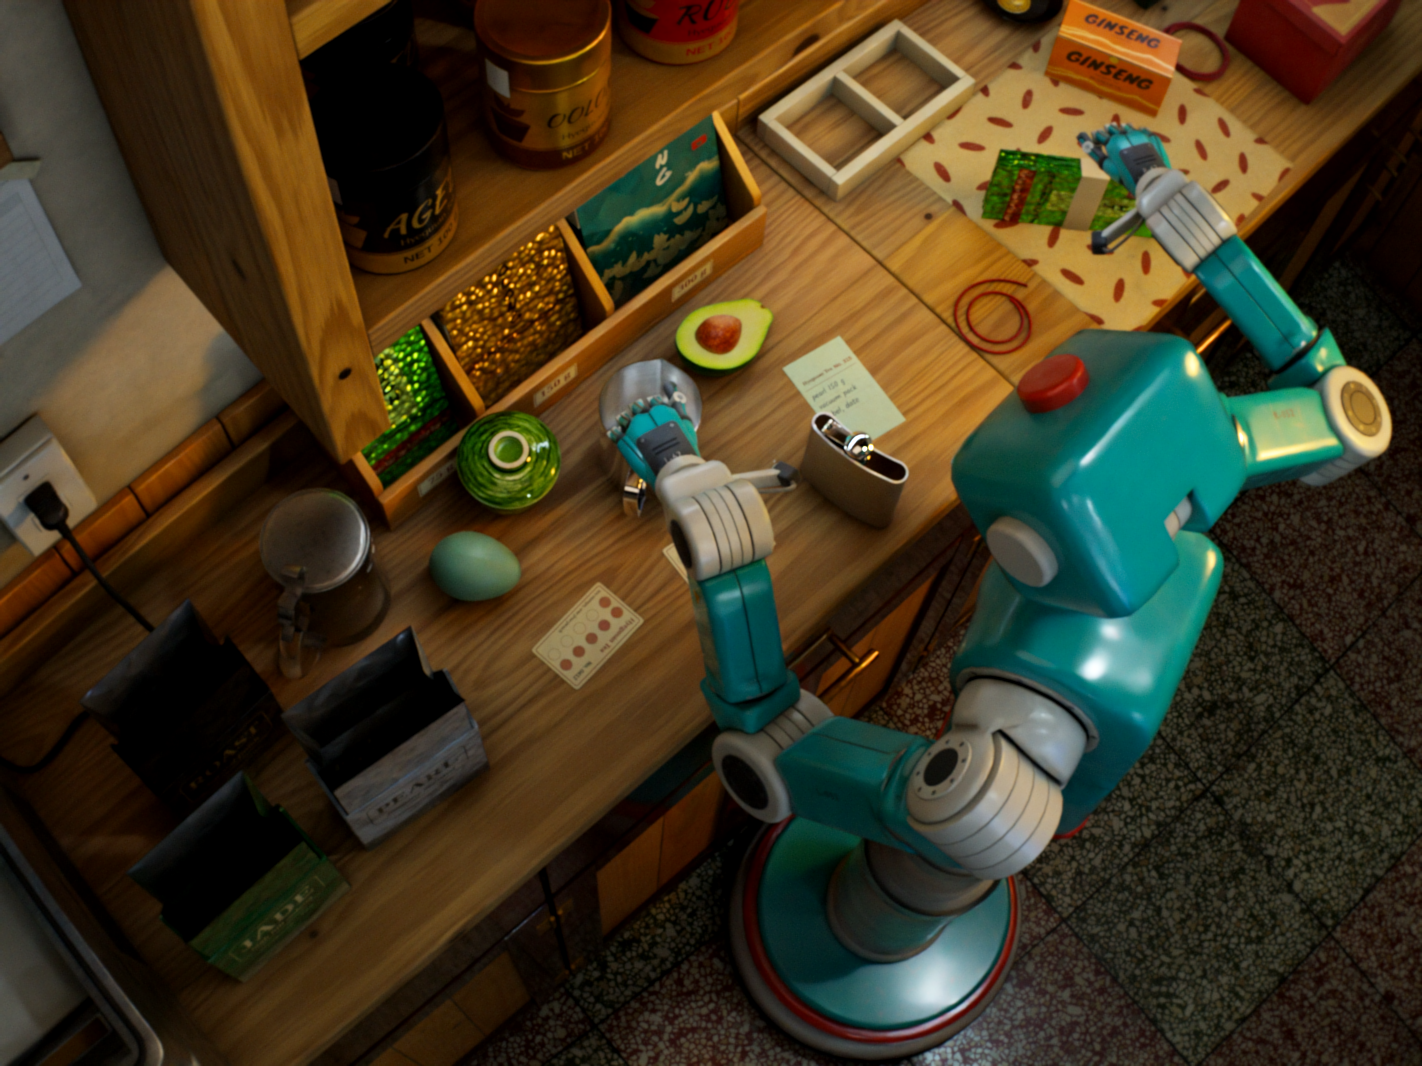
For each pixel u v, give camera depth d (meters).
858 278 1.565
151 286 1.167
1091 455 0.886
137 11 0.741
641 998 2.155
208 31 0.677
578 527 1.450
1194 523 0.956
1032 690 1.056
